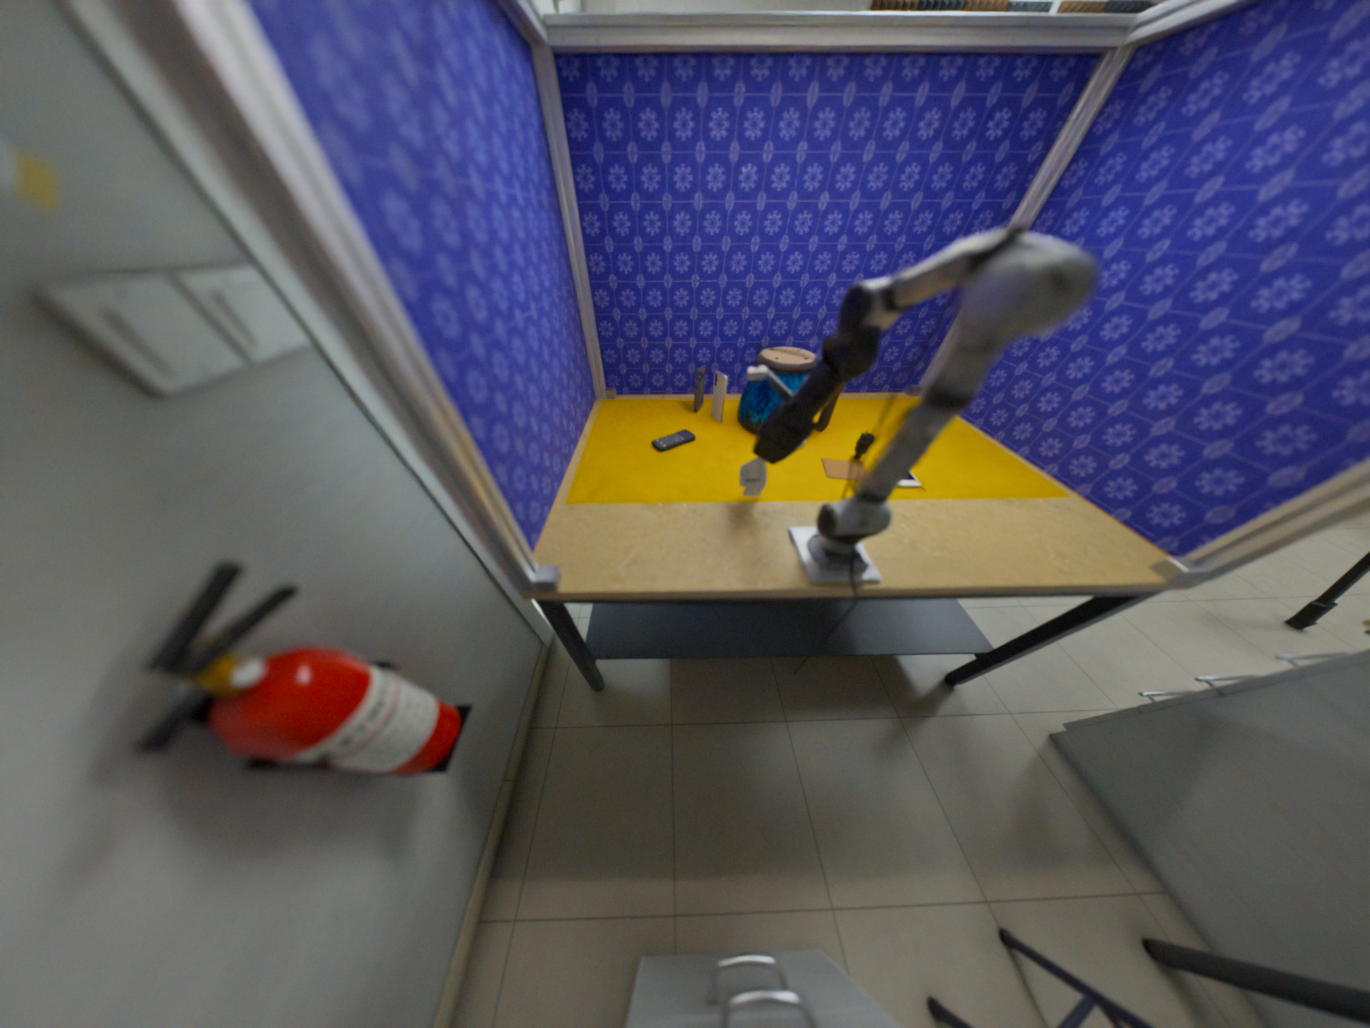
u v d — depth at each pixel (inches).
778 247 36.59
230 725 11.25
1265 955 24.30
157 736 9.60
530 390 25.33
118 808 10.29
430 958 23.32
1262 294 20.74
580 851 31.91
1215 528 22.67
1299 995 20.04
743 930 28.18
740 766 36.92
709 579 23.65
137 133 10.99
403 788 21.38
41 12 9.26
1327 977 21.88
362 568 18.89
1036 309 10.61
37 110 9.19
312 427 16.37
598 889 30.03
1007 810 33.83
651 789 35.45
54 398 9.39
